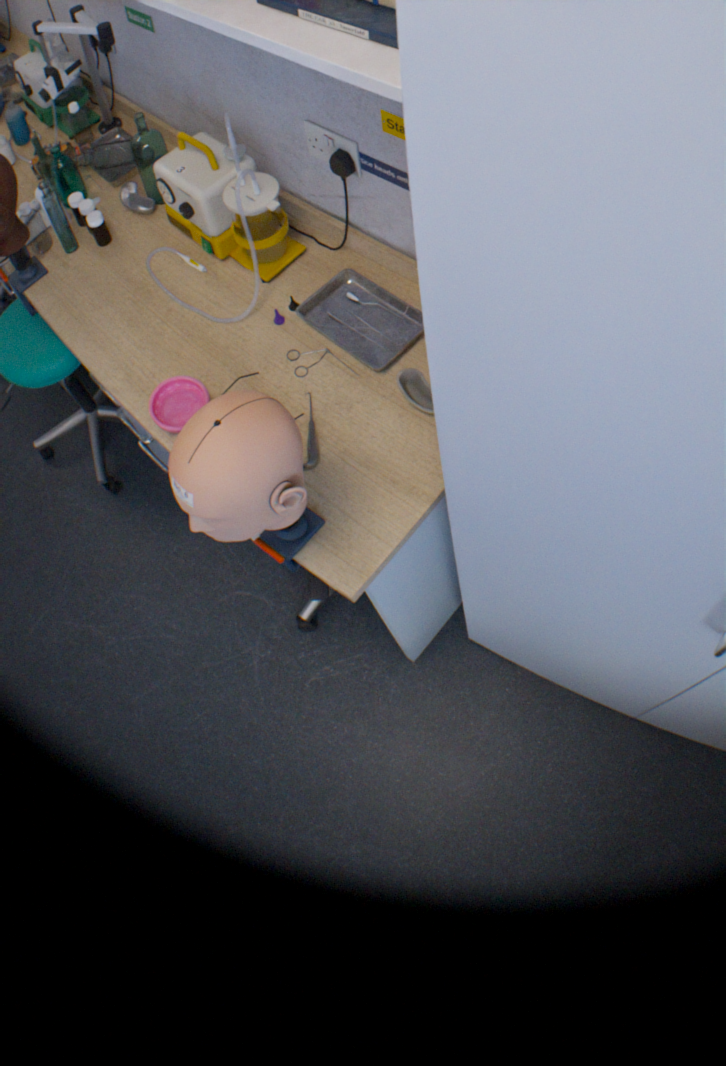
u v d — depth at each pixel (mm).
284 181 1572
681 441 491
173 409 1110
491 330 543
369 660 1342
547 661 1126
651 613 715
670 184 377
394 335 1306
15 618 1193
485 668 1346
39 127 1823
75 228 1483
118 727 1025
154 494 1654
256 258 1423
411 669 1331
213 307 1330
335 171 1362
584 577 743
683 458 501
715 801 995
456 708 1248
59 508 1539
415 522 991
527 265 477
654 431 502
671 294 418
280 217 1562
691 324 422
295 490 772
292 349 1259
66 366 1442
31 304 1363
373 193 1392
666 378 462
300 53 789
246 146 1593
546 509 678
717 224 373
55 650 1157
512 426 611
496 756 1139
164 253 1443
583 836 942
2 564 1322
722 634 660
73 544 1454
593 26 353
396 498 1025
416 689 1285
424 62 431
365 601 1482
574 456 584
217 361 1221
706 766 1086
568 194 422
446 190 482
